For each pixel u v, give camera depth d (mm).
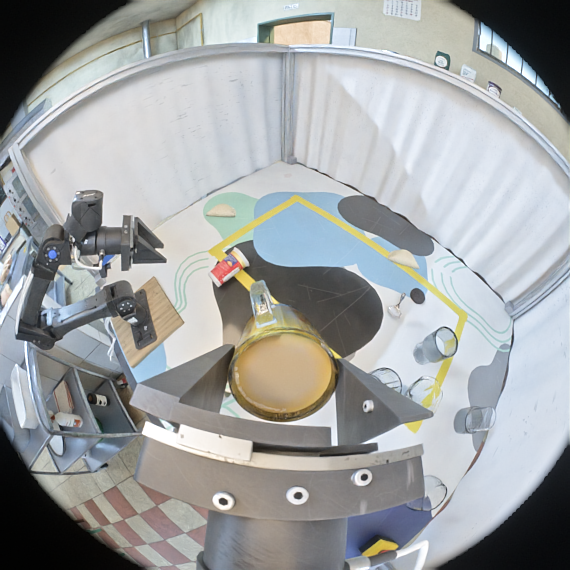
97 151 357
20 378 227
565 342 170
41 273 179
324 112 702
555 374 161
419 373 452
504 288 558
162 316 508
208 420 50
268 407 144
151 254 368
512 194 362
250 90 601
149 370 437
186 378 74
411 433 365
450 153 469
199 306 548
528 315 428
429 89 356
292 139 926
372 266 638
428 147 519
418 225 750
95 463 561
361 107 577
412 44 476
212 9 693
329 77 550
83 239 243
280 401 145
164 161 580
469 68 325
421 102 413
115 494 537
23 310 157
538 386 212
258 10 666
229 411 405
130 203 577
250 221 736
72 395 576
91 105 229
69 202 367
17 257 653
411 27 355
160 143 520
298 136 883
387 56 327
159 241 408
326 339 509
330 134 770
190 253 651
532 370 282
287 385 144
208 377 90
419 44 445
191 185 745
